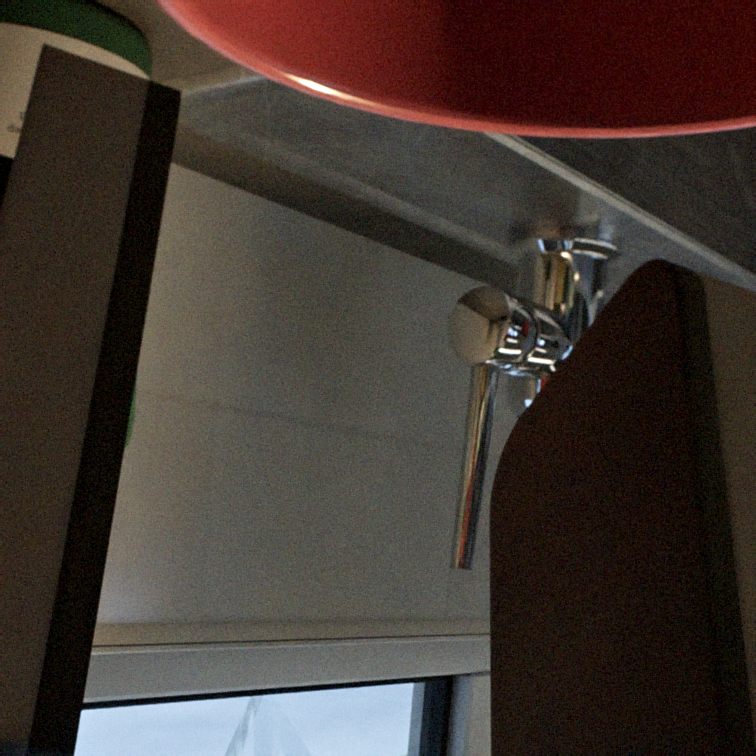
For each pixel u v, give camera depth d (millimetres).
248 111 440
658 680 60
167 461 541
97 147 56
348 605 655
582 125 147
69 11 355
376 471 658
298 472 609
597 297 580
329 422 622
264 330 577
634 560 64
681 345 64
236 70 405
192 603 565
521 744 72
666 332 66
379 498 663
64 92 56
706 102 141
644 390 67
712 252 603
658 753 58
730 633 56
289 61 136
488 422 550
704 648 56
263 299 573
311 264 595
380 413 654
